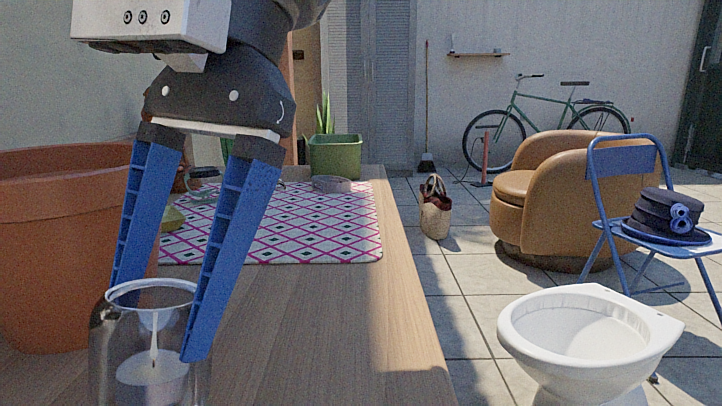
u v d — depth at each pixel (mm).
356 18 4093
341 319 427
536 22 4528
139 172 278
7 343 395
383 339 394
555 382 1077
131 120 853
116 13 209
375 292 478
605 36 4569
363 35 4132
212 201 794
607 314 1311
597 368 1014
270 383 340
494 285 2258
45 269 343
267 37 250
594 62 4641
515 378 1575
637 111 4785
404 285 493
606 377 1023
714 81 4375
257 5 244
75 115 682
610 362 1023
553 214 2192
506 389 1522
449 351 1733
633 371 1048
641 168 1867
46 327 366
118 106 807
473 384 1549
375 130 4379
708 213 3324
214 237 233
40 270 342
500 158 4922
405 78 4248
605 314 1315
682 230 1537
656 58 4633
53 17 637
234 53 242
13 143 559
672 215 1541
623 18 4522
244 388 335
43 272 343
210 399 324
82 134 699
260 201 237
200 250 584
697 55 4506
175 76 263
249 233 238
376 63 4213
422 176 4577
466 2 4472
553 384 1089
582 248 2216
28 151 451
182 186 870
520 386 1534
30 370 359
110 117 780
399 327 412
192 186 876
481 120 4804
